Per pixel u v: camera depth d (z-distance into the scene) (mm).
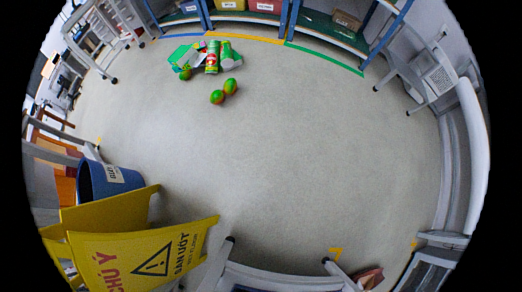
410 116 602
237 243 472
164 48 773
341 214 487
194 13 690
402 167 518
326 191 517
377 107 613
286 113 603
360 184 515
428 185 457
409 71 412
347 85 645
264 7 586
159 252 214
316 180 530
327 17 652
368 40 697
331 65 682
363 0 389
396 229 422
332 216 488
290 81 646
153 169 550
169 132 593
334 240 457
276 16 623
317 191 519
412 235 375
